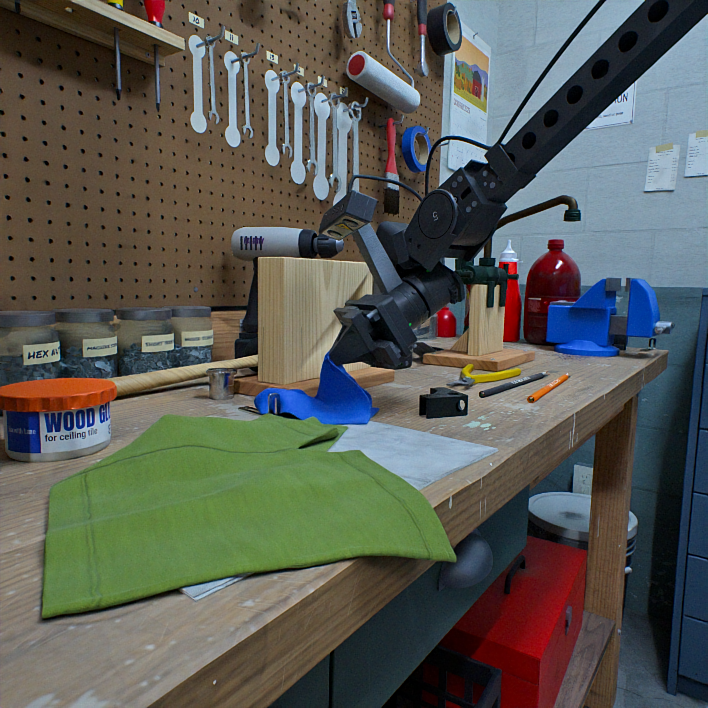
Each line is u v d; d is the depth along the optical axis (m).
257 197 1.084
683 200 1.700
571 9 1.830
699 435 1.400
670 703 1.476
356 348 0.637
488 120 1.977
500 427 0.604
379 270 0.653
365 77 1.232
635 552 1.865
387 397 0.746
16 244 0.745
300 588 0.282
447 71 1.704
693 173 1.677
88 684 0.215
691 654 1.457
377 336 0.673
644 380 1.110
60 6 0.733
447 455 0.491
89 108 0.808
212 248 1.006
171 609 0.262
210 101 0.932
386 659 0.467
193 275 0.978
